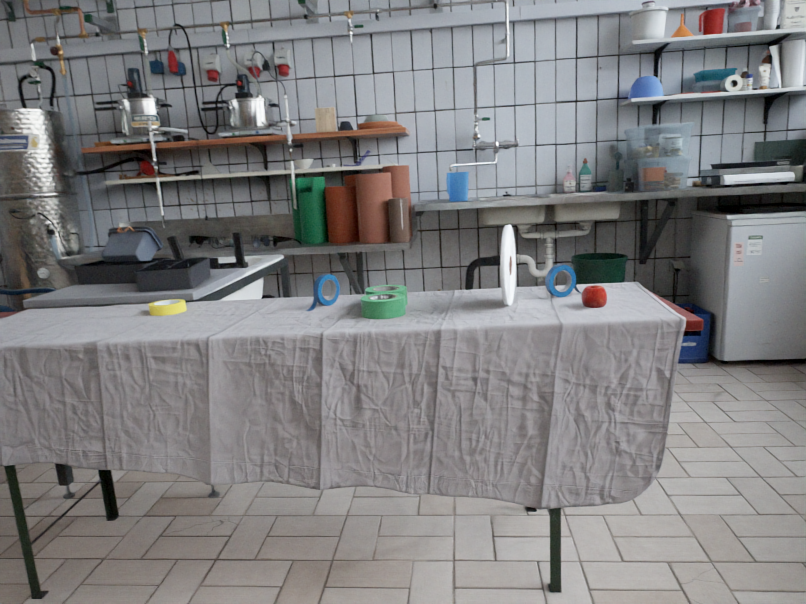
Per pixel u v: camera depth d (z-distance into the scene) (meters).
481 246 3.938
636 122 3.693
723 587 1.641
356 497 2.221
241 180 3.984
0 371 1.564
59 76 3.943
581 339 1.465
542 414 1.509
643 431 1.507
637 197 3.213
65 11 3.667
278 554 1.901
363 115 3.829
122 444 1.593
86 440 1.595
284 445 1.570
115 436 1.591
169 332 1.621
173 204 4.060
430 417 1.533
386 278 4.042
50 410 1.584
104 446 1.602
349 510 2.132
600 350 1.468
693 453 2.405
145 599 1.726
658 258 3.858
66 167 3.757
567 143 3.757
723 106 3.633
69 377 1.561
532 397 1.502
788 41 3.375
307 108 3.848
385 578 1.757
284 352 1.514
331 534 1.993
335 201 3.413
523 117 3.745
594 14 3.553
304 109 3.851
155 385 1.552
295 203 3.634
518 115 3.745
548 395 1.497
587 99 3.690
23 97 3.805
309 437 1.558
